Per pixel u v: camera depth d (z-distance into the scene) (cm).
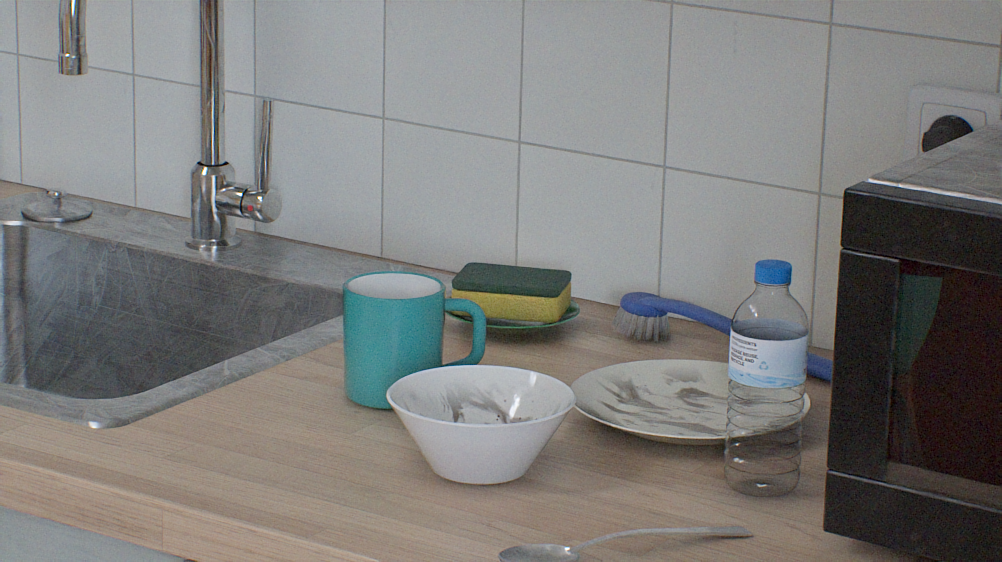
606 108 241.6
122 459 205.2
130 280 261.7
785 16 229.8
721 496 200.7
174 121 269.4
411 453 207.8
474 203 251.9
